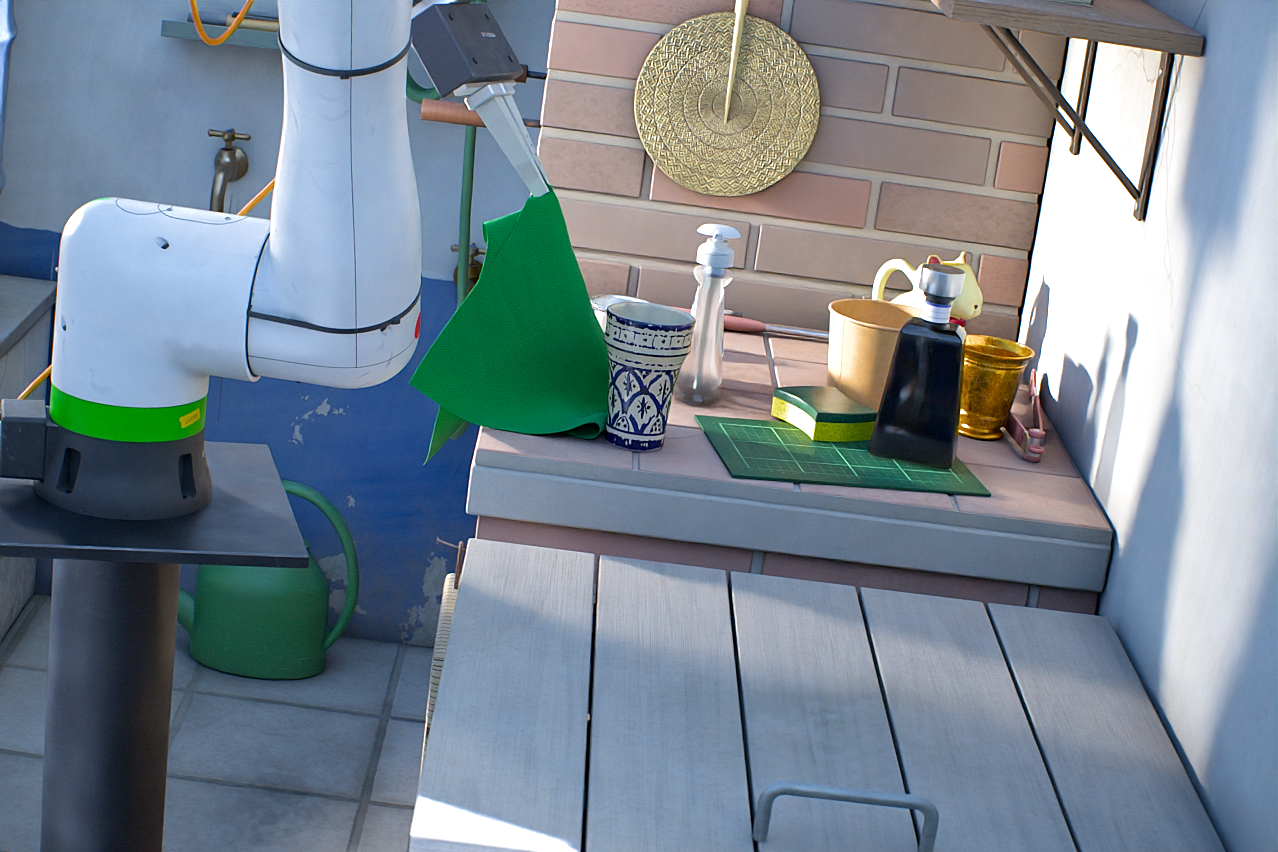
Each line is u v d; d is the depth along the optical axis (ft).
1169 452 6.432
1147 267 6.940
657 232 8.669
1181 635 6.071
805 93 8.491
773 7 8.450
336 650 12.556
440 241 12.173
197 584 12.075
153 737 6.861
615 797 5.195
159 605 6.737
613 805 5.155
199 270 6.356
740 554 6.937
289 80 5.919
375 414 12.424
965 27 8.476
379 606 12.722
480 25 7.048
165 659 6.826
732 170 8.564
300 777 11.033
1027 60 6.923
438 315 12.281
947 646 6.367
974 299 8.310
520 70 7.148
